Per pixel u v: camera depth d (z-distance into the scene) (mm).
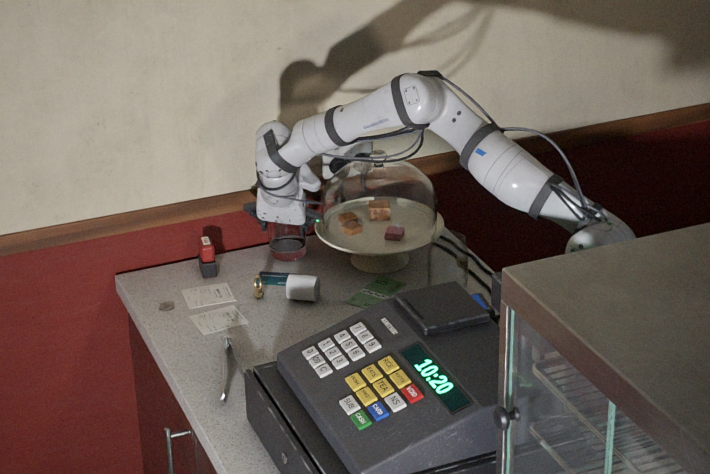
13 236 2765
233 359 2569
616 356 1663
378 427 2100
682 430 1529
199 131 2838
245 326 2677
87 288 2884
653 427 1583
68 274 2854
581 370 1716
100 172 2790
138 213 2851
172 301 2772
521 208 2343
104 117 2746
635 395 1606
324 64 2888
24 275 2817
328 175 2988
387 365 2210
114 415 3035
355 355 2256
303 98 2901
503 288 1877
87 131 2744
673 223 3445
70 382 2958
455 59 3008
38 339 2888
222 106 2836
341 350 2286
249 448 2316
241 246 2987
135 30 2699
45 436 2988
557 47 3099
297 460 2135
